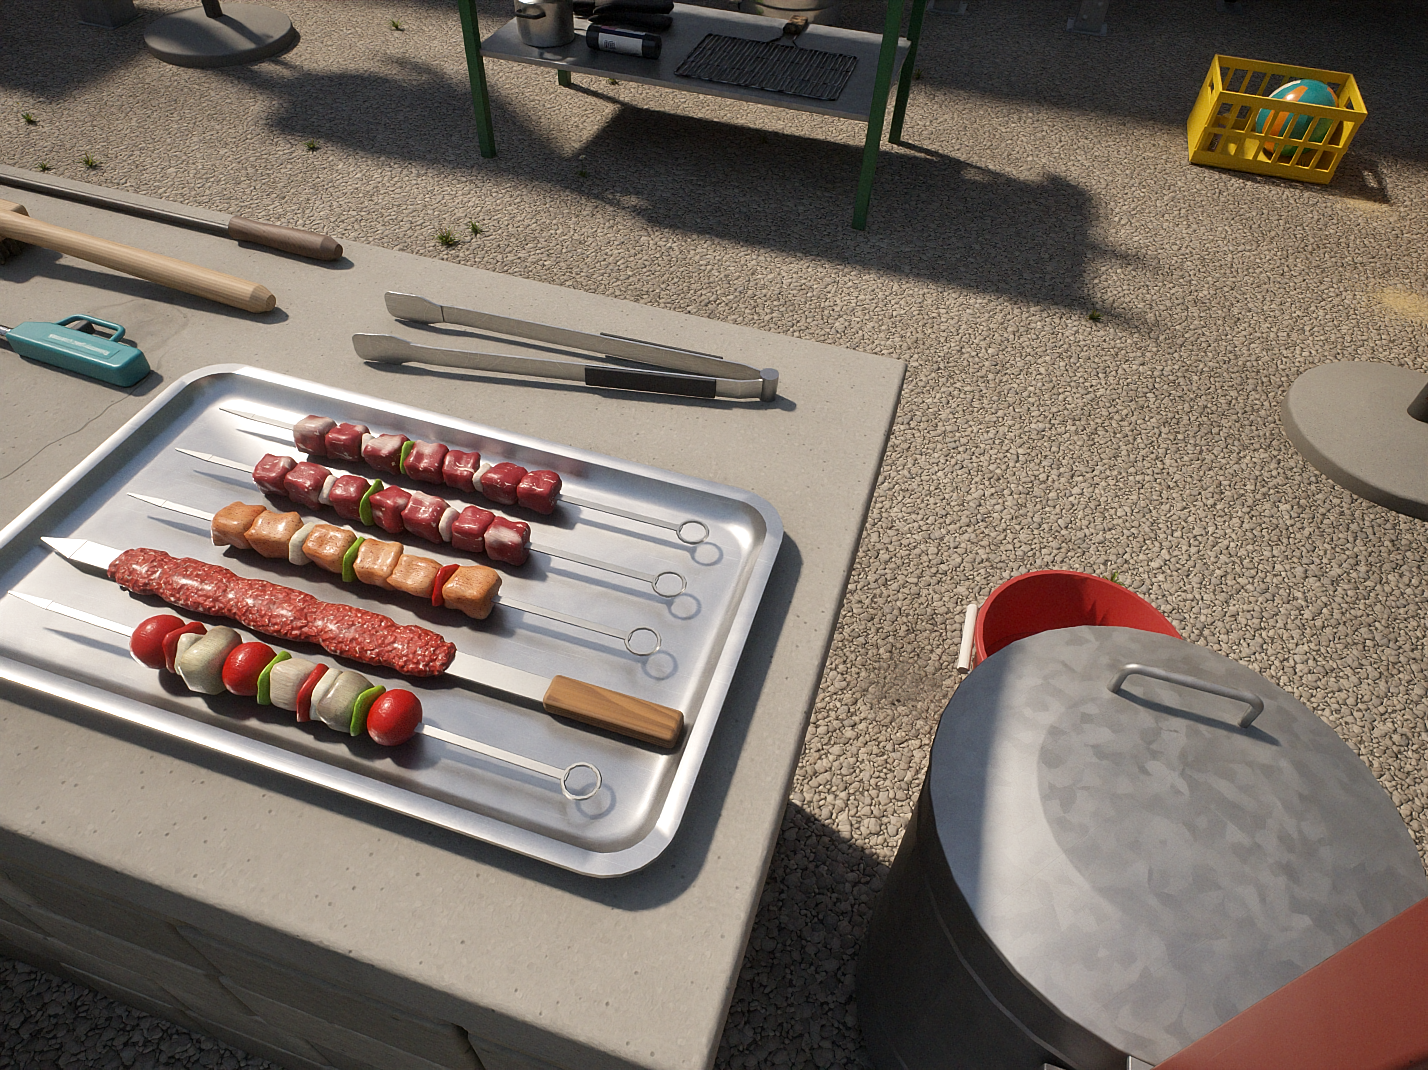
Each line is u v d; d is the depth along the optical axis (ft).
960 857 2.406
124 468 2.250
